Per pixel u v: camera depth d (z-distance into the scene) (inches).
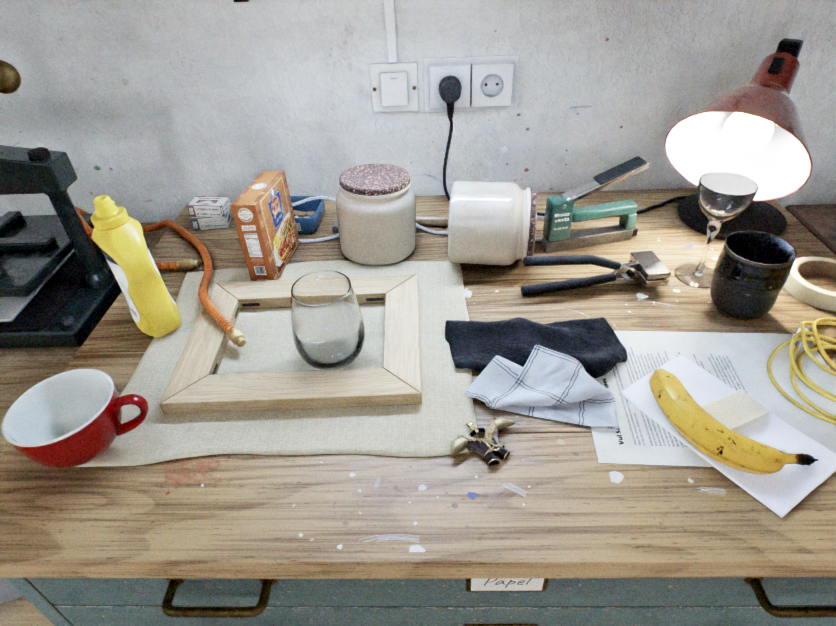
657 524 19.78
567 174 40.49
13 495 21.88
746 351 26.59
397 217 32.02
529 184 41.04
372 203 31.46
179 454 22.98
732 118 28.98
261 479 22.02
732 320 28.49
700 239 34.86
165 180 41.40
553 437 23.05
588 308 29.78
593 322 28.55
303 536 20.00
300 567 19.39
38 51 35.85
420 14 34.12
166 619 25.11
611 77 36.20
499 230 30.17
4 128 39.11
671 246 34.35
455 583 22.38
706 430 21.16
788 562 18.57
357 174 32.82
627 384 25.22
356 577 19.77
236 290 31.15
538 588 22.35
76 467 22.85
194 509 21.06
